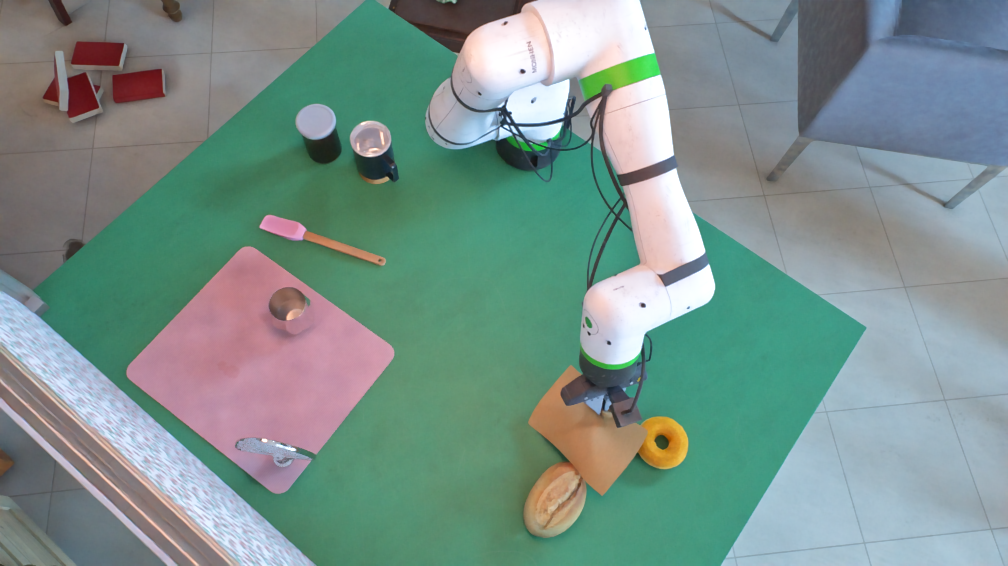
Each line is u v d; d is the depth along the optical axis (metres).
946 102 2.126
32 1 2.844
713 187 2.643
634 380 1.305
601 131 1.124
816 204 2.632
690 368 1.504
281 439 1.413
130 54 2.767
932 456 2.296
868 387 2.374
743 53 2.884
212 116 2.676
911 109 2.173
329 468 1.399
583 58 1.080
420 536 1.358
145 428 1.226
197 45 2.796
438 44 1.800
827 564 2.160
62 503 2.144
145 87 2.681
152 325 1.495
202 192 1.617
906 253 2.569
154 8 2.856
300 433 1.419
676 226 1.136
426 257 1.577
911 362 2.413
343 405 1.443
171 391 1.441
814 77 2.294
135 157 2.597
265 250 1.569
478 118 1.282
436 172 1.660
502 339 1.512
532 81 1.094
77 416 0.704
